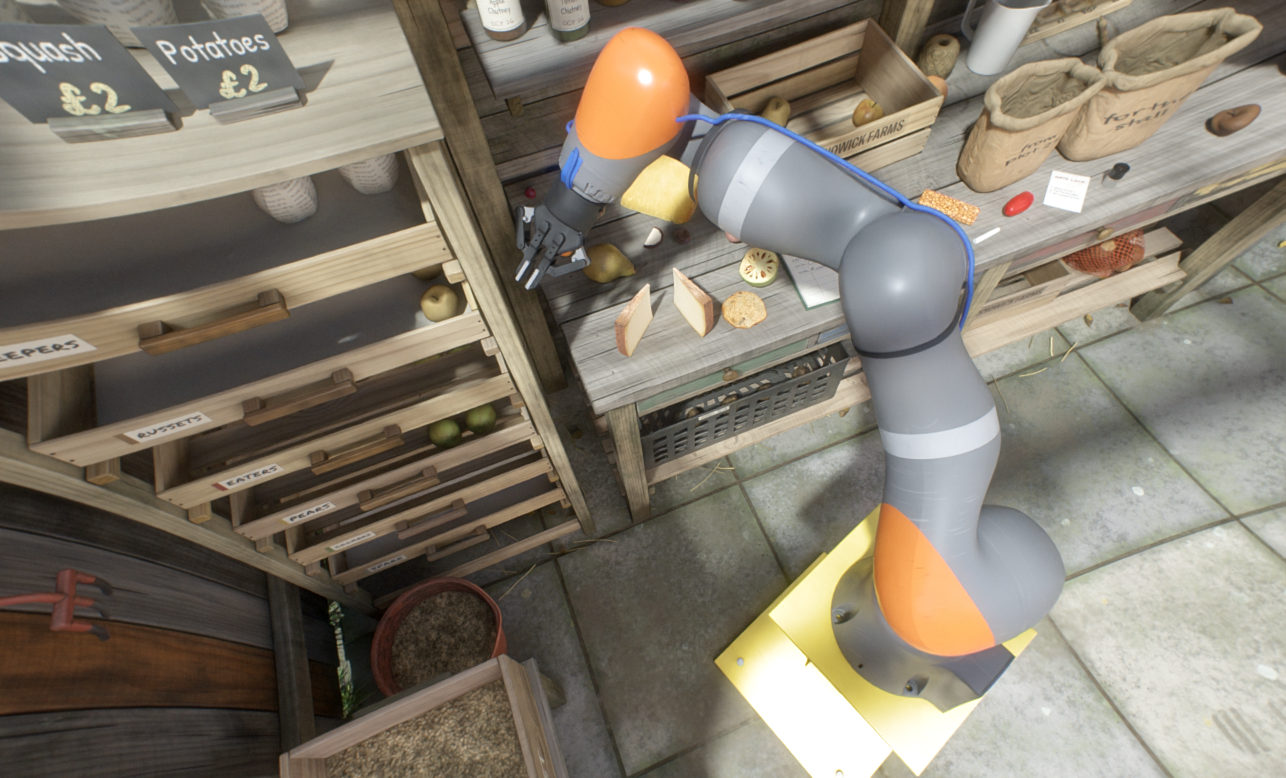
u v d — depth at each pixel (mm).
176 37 689
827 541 2006
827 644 1229
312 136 727
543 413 1332
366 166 939
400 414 1181
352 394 1276
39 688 1056
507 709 1367
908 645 1053
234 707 1382
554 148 1552
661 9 1149
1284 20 1642
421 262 914
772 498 2072
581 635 1907
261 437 1241
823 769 1728
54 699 1069
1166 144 1518
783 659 1847
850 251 763
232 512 1304
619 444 1538
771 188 786
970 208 1445
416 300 1136
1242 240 1989
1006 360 2273
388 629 1715
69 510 1185
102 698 1127
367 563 1639
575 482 1669
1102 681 1825
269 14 774
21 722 1030
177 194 698
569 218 936
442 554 1670
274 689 1521
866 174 783
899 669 1125
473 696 1381
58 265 934
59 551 1143
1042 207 1457
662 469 1889
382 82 764
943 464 814
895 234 735
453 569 1874
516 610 1942
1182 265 2137
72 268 932
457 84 1262
